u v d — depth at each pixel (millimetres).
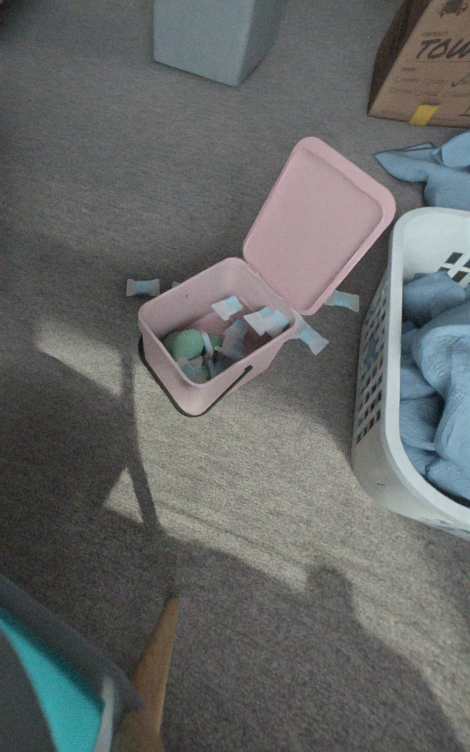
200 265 1088
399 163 1247
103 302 1023
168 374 811
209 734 650
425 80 1305
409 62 1280
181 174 1264
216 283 901
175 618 605
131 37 1663
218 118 1408
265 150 1328
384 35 1677
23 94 1454
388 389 632
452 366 561
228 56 1409
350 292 1053
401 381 666
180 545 759
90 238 1127
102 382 915
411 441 630
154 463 831
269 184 1249
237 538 767
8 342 961
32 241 1117
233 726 654
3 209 1174
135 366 936
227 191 1230
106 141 1334
